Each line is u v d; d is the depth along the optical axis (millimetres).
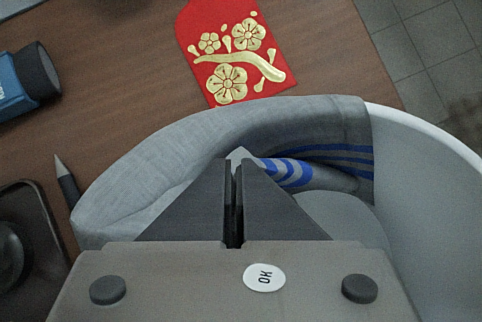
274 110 175
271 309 73
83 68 360
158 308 73
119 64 359
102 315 72
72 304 74
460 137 1281
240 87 349
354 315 72
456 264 214
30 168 356
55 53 363
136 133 353
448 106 1291
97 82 359
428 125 171
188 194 135
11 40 366
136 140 353
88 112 357
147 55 358
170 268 82
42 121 359
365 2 1333
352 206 323
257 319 71
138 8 362
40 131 358
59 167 346
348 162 224
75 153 355
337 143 205
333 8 352
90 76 359
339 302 75
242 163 156
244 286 78
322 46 350
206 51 354
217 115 178
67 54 362
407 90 1302
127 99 356
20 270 328
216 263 84
